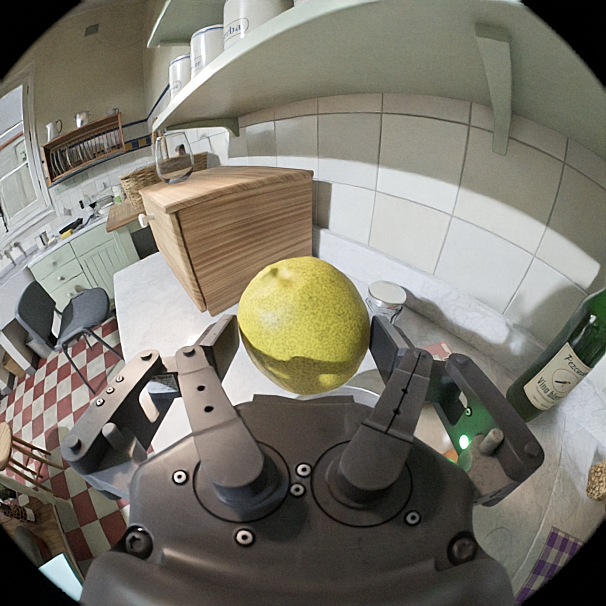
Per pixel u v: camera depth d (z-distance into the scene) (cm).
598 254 10.4
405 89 20.0
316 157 42.1
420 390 5.4
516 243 21.8
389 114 26.3
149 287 47.9
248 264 39.6
